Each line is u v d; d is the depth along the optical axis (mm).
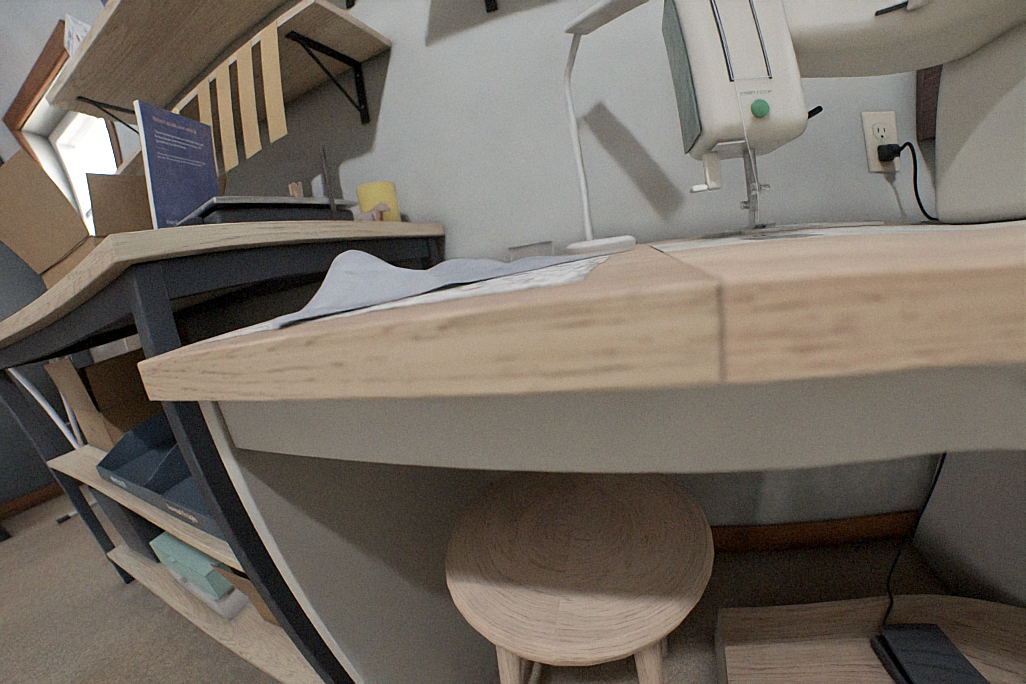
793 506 712
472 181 710
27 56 1054
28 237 438
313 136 781
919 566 556
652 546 345
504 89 636
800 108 244
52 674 617
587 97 601
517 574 342
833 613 475
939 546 527
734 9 229
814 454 125
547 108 627
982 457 446
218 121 717
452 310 116
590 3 540
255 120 542
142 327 256
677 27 260
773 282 84
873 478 636
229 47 769
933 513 551
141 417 738
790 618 499
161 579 711
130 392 714
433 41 638
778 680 407
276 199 420
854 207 518
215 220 356
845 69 261
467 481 592
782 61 233
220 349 158
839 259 98
